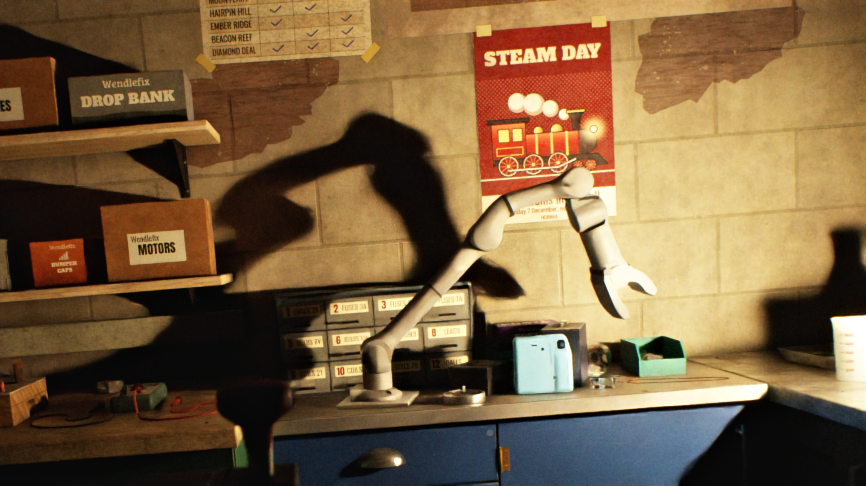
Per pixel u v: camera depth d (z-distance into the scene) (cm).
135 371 239.6
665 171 232.4
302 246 235.0
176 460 171.3
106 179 232.7
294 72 229.0
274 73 229.0
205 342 238.5
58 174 232.5
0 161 232.1
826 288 236.5
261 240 234.8
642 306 237.2
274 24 227.3
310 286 236.5
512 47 228.0
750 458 195.8
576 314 237.5
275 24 227.3
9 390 189.9
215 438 167.2
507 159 231.8
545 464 196.0
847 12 227.1
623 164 232.2
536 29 227.4
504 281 236.3
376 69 229.0
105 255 211.7
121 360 239.1
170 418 179.8
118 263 212.0
